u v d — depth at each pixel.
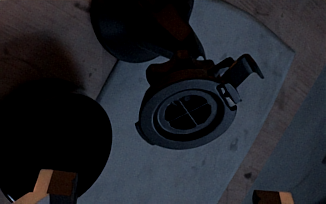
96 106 0.386
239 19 0.473
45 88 0.375
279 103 0.548
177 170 0.502
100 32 0.392
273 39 0.506
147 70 0.341
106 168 0.454
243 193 0.571
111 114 0.435
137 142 0.462
